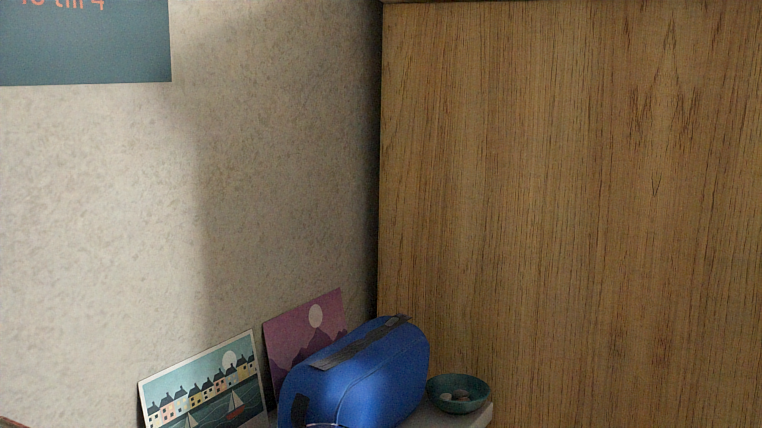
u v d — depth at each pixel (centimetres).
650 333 74.7
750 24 65.5
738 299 69.9
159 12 57.2
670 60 69.4
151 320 60.5
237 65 66.1
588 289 77.2
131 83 55.7
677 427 74.9
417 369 72.7
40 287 50.8
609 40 71.8
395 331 72.8
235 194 67.9
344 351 67.8
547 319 80.1
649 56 70.2
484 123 79.9
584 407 79.6
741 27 65.9
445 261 85.2
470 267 83.7
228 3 64.1
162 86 58.5
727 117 67.7
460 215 83.2
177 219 61.7
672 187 71.2
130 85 55.6
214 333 67.7
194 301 64.8
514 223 80.1
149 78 57.1
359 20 83.5
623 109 72.3
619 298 75.7
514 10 76.1
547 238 78.5
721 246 69.9
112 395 57.7
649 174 72.1
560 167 76.4
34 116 48.9
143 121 57.2
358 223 88.8
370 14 85.4
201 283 65.3
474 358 85.5
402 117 84.8
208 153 64.1
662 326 73.9
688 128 69.6
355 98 84.7
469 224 82.8
